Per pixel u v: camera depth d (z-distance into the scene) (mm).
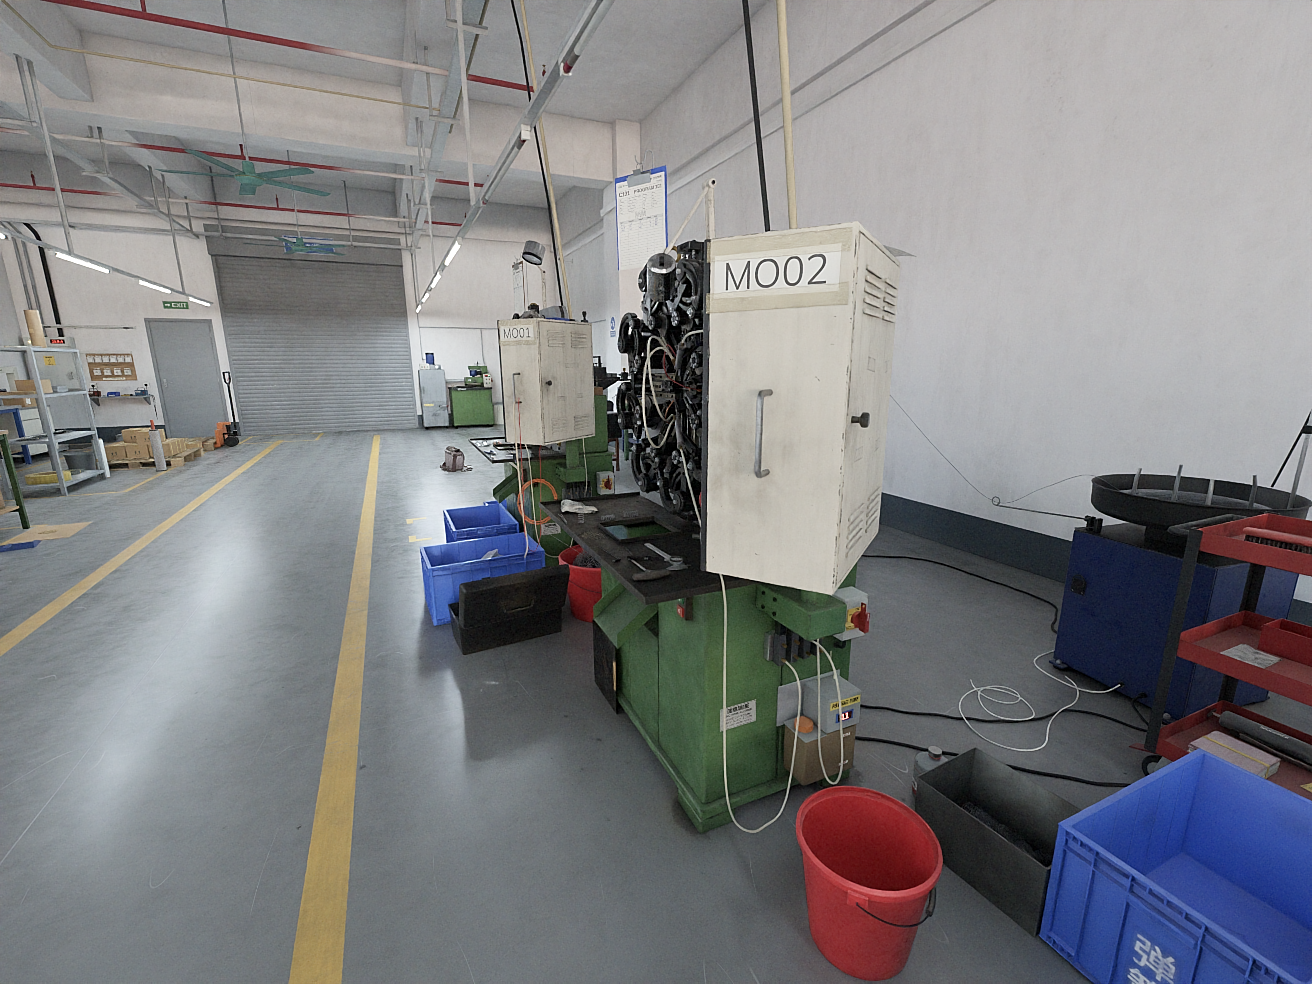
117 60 5857
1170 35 2785
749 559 1080
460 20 3542
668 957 1312
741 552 1085
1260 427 2634
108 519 5068
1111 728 2118
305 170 5117
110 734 2116
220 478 6865
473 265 12049
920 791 1590
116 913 1425
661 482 1854
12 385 8385
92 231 9534
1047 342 3441
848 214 4767
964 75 3743
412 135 6732
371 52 6128
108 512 5309
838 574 1023
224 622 3030
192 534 4606
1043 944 1337
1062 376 3384
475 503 5571
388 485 6417
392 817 1722
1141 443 3060
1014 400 3658
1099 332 3187
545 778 1880
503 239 12108
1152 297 2953
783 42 1398
